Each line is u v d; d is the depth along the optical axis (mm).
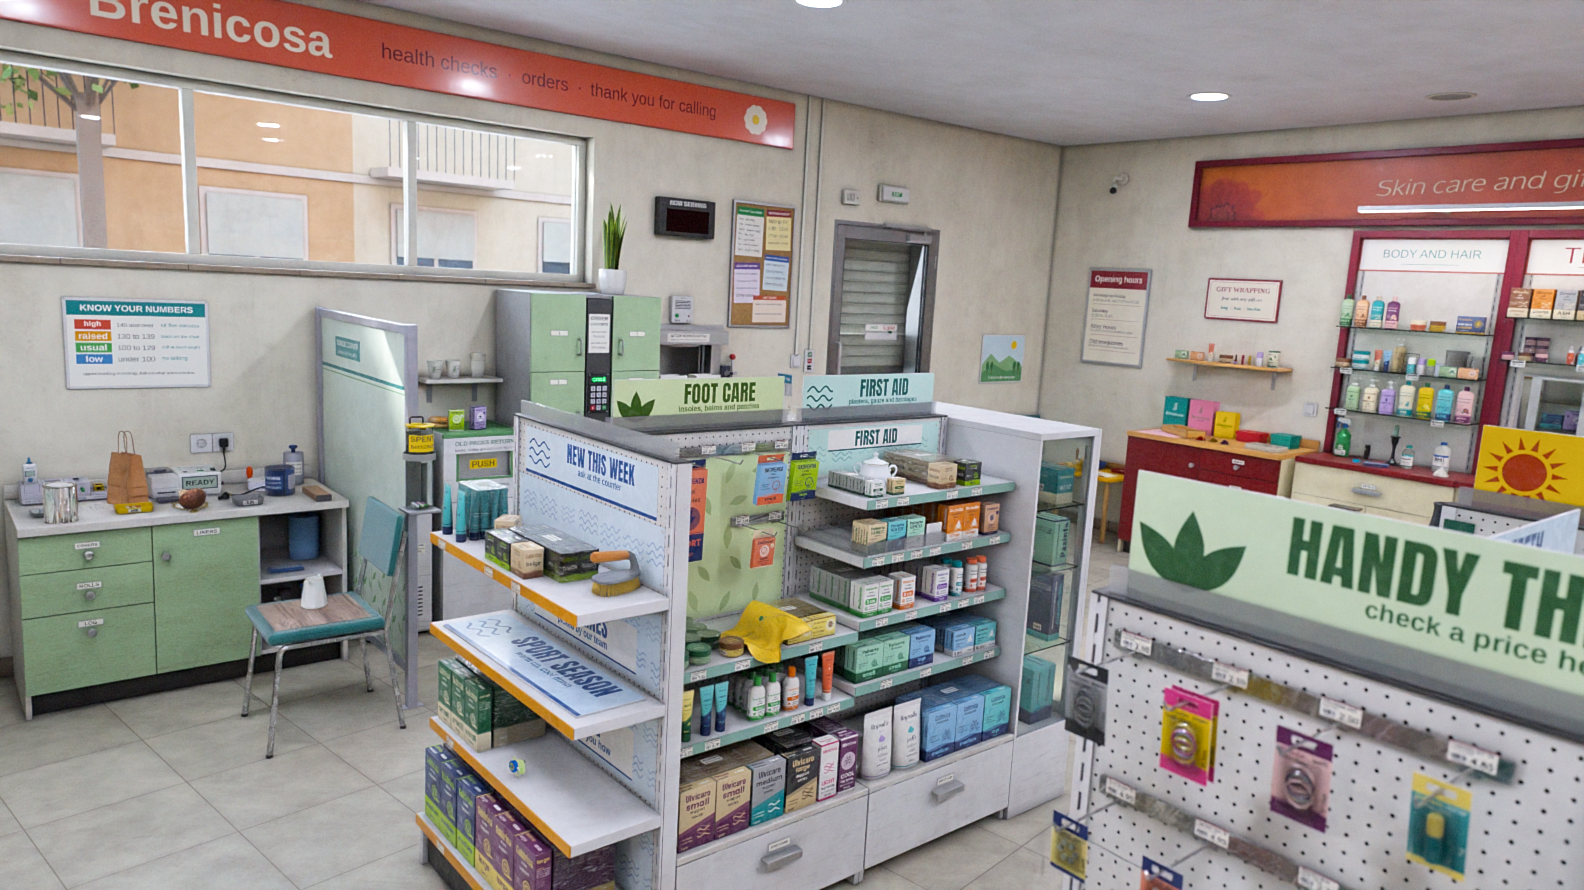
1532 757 1235
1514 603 1248
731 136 6385
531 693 2697
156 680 4401
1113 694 1658
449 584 5241
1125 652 1637
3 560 4429
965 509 3486
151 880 3122
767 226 6669
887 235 7370
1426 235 6444
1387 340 6677
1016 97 6422
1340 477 6541
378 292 5213
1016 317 8420
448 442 5124
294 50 4805
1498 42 4607
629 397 2995
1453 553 1293
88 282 4463
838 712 3695
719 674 2883
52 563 4056
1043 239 8485
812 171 6850
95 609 4168
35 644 4063
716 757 2989
